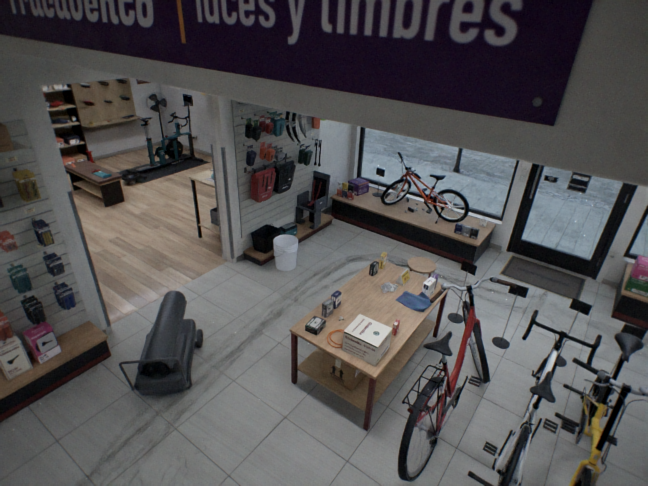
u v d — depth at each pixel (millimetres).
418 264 4428
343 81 504
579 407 3491
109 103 8203
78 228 3487
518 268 5346
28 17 912
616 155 372
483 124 430
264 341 4041
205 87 663
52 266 3234
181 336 3547
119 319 4246
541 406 3485
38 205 3165
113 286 4727
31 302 3237
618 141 367
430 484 2881
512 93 398
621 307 4444
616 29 339
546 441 3202
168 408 3343
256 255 5186
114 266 5079
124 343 3954
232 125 4477
